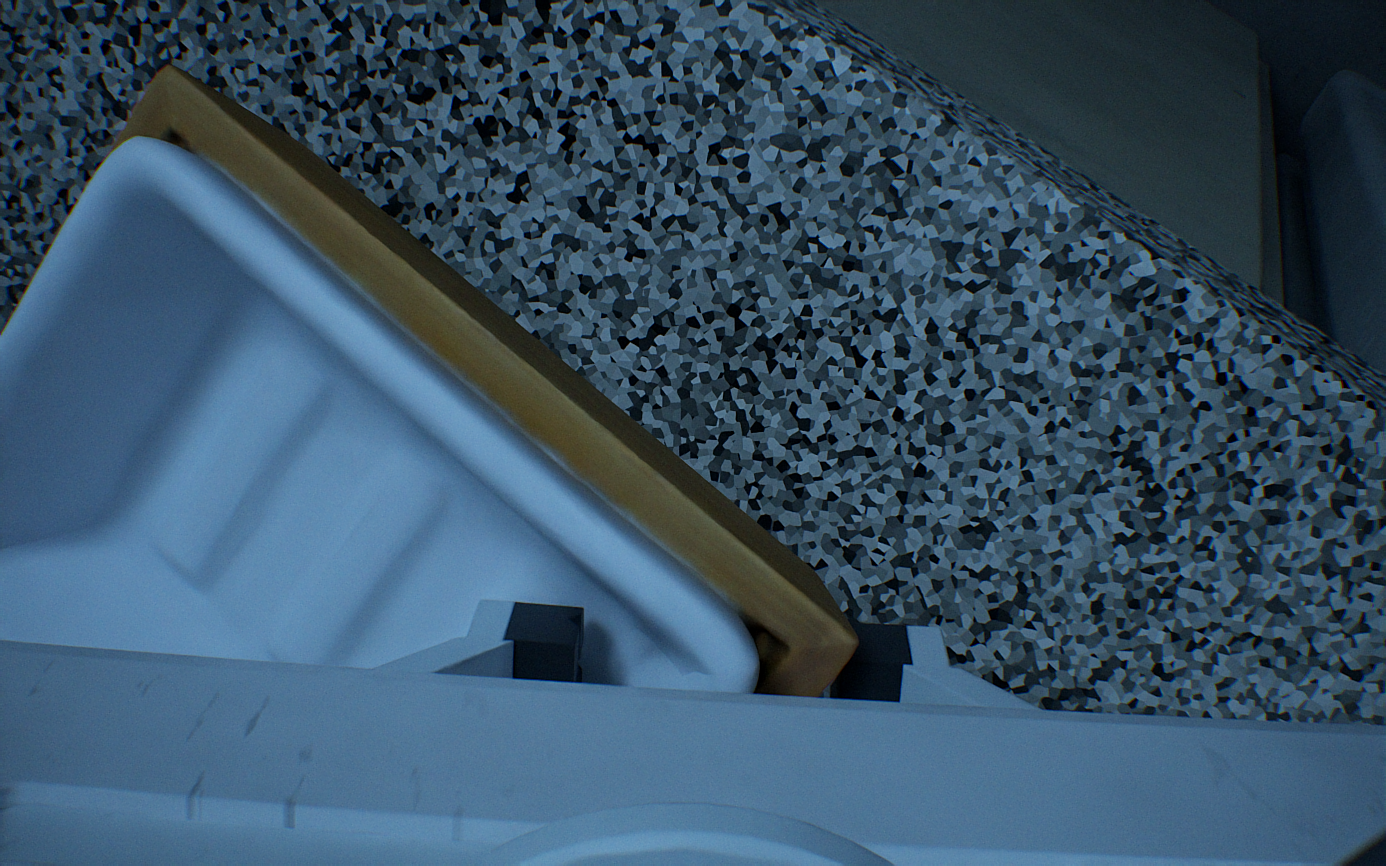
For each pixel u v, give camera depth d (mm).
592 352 418
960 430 402
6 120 440
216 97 282
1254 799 215
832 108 391
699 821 176
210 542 306
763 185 399
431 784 210
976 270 392
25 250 448
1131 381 390
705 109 398
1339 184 889
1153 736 229
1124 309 387
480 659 264
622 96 401
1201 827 209
